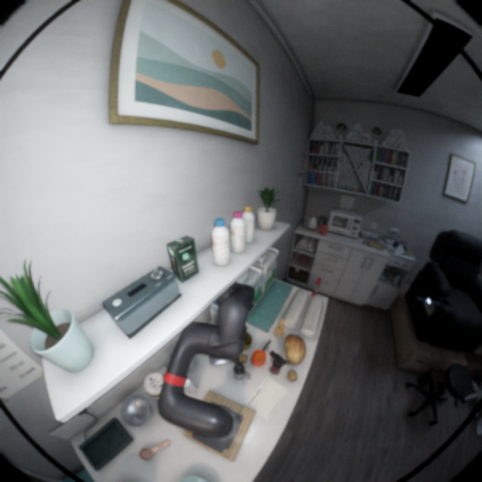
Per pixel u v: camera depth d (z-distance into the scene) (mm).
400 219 1547
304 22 444
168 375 277
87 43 102
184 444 269
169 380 269
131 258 371
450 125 717
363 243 1593
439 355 671
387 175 1327
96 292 298
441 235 975
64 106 143
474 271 658
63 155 180
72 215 227
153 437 268
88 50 114
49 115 127
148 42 189
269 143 853
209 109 426
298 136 1299
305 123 1426
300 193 1822
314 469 396
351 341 1364
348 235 1774
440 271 873
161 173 385
